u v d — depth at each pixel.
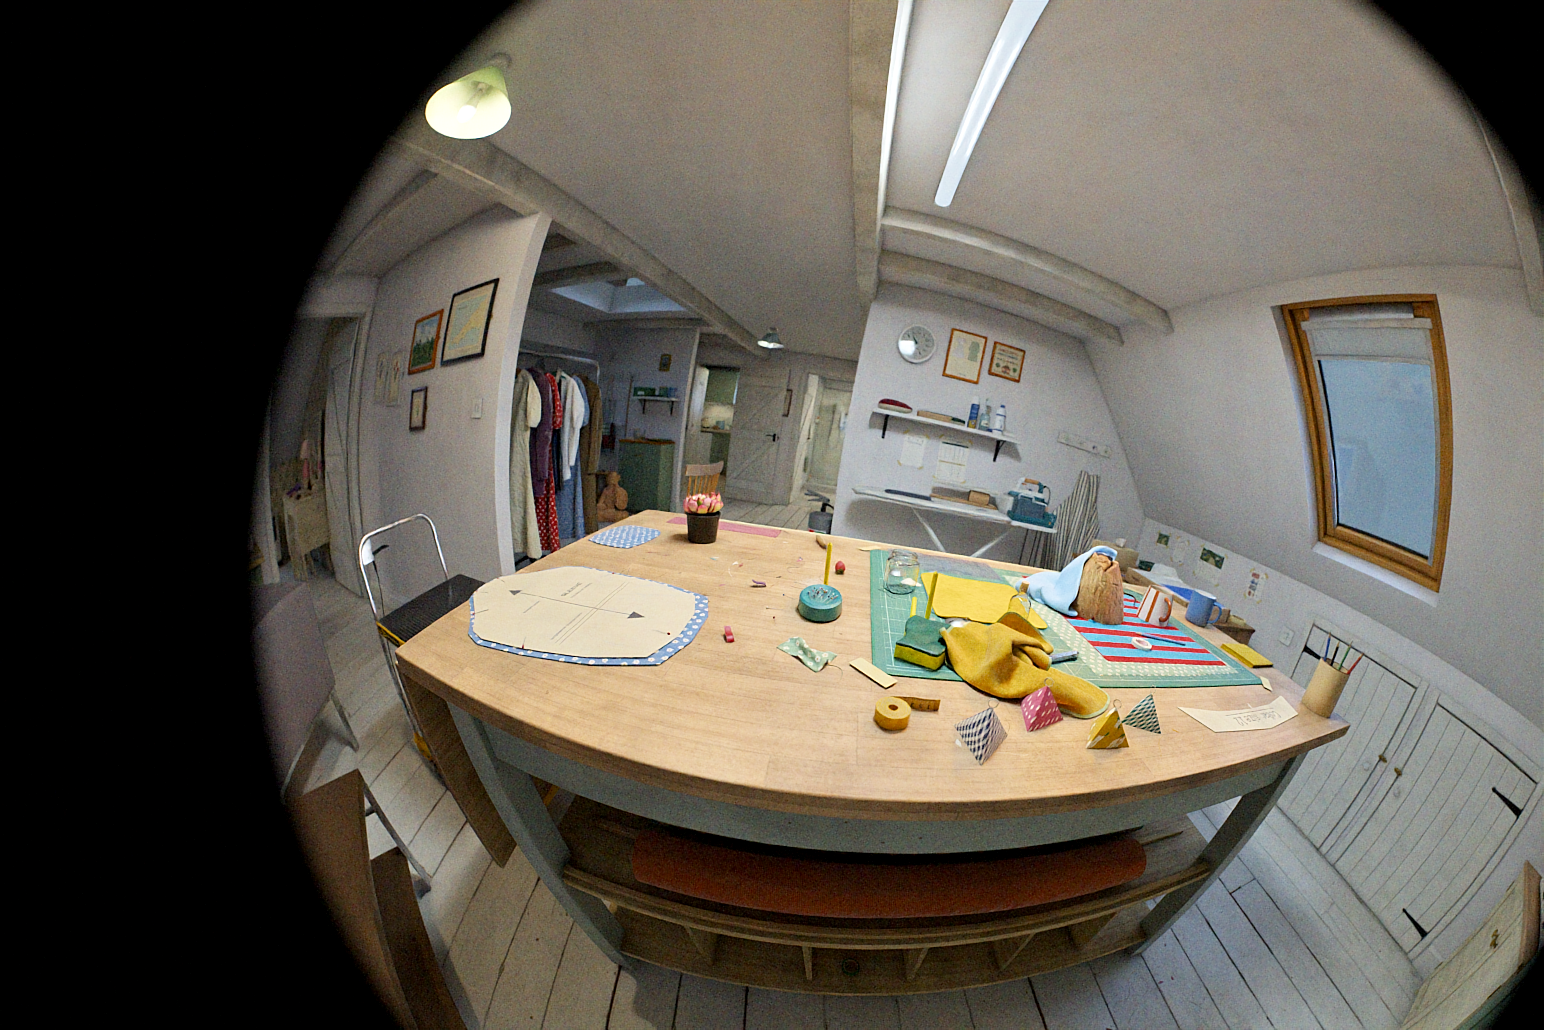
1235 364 1.436
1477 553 0.513
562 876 0.367
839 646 0.569
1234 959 0.736
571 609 0.430
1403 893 0.554
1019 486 2.664
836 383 7.753
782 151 0.885
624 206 1.012
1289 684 0.752
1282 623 1.748
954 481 2.754
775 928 0.474
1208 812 1.479
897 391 2.489
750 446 5.350
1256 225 0.726
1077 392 2.693
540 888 0.519
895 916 0.535
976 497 2.687
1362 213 0.370
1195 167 0.625
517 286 0.735
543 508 1.485
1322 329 0.944
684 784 0.289
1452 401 0.459
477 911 0.297
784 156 0.918
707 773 0.294
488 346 0.771
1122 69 0.383
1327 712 0.597
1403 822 0.728
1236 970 0.692
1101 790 0.385
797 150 0.889
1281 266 0.844
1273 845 1.228
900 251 1.762
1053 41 0.356
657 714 0.335
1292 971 0.601
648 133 0.584
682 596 0.573
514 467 1.198
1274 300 1.017
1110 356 2.371
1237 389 1.514
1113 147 0.688
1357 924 0.653
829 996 0.645
